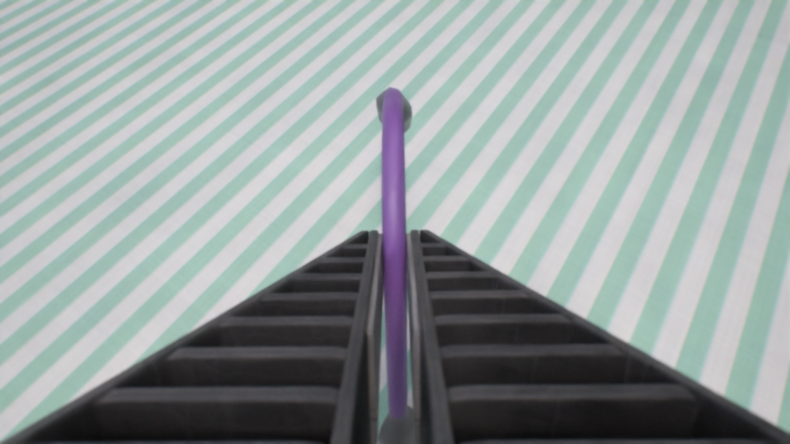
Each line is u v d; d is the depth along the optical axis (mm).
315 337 68
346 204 234
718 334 190
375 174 244
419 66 293
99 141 265
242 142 261
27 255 223
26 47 318
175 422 52
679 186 233
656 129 256
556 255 214
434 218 227
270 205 235
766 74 278
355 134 261
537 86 279
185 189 243
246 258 218
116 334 199
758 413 173
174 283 212
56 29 329
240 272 214
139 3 345
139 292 210
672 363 184
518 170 243
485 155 249
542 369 59
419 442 74
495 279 83
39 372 191
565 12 320
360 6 333
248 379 60
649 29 306
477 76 286
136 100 284
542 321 67
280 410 51
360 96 279
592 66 287
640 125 258
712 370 182
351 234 224
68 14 340
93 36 323
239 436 53
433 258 93
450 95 277
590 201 230
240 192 241
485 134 258
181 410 51
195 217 233
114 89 290
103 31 326
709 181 234
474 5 329
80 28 329
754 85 273
